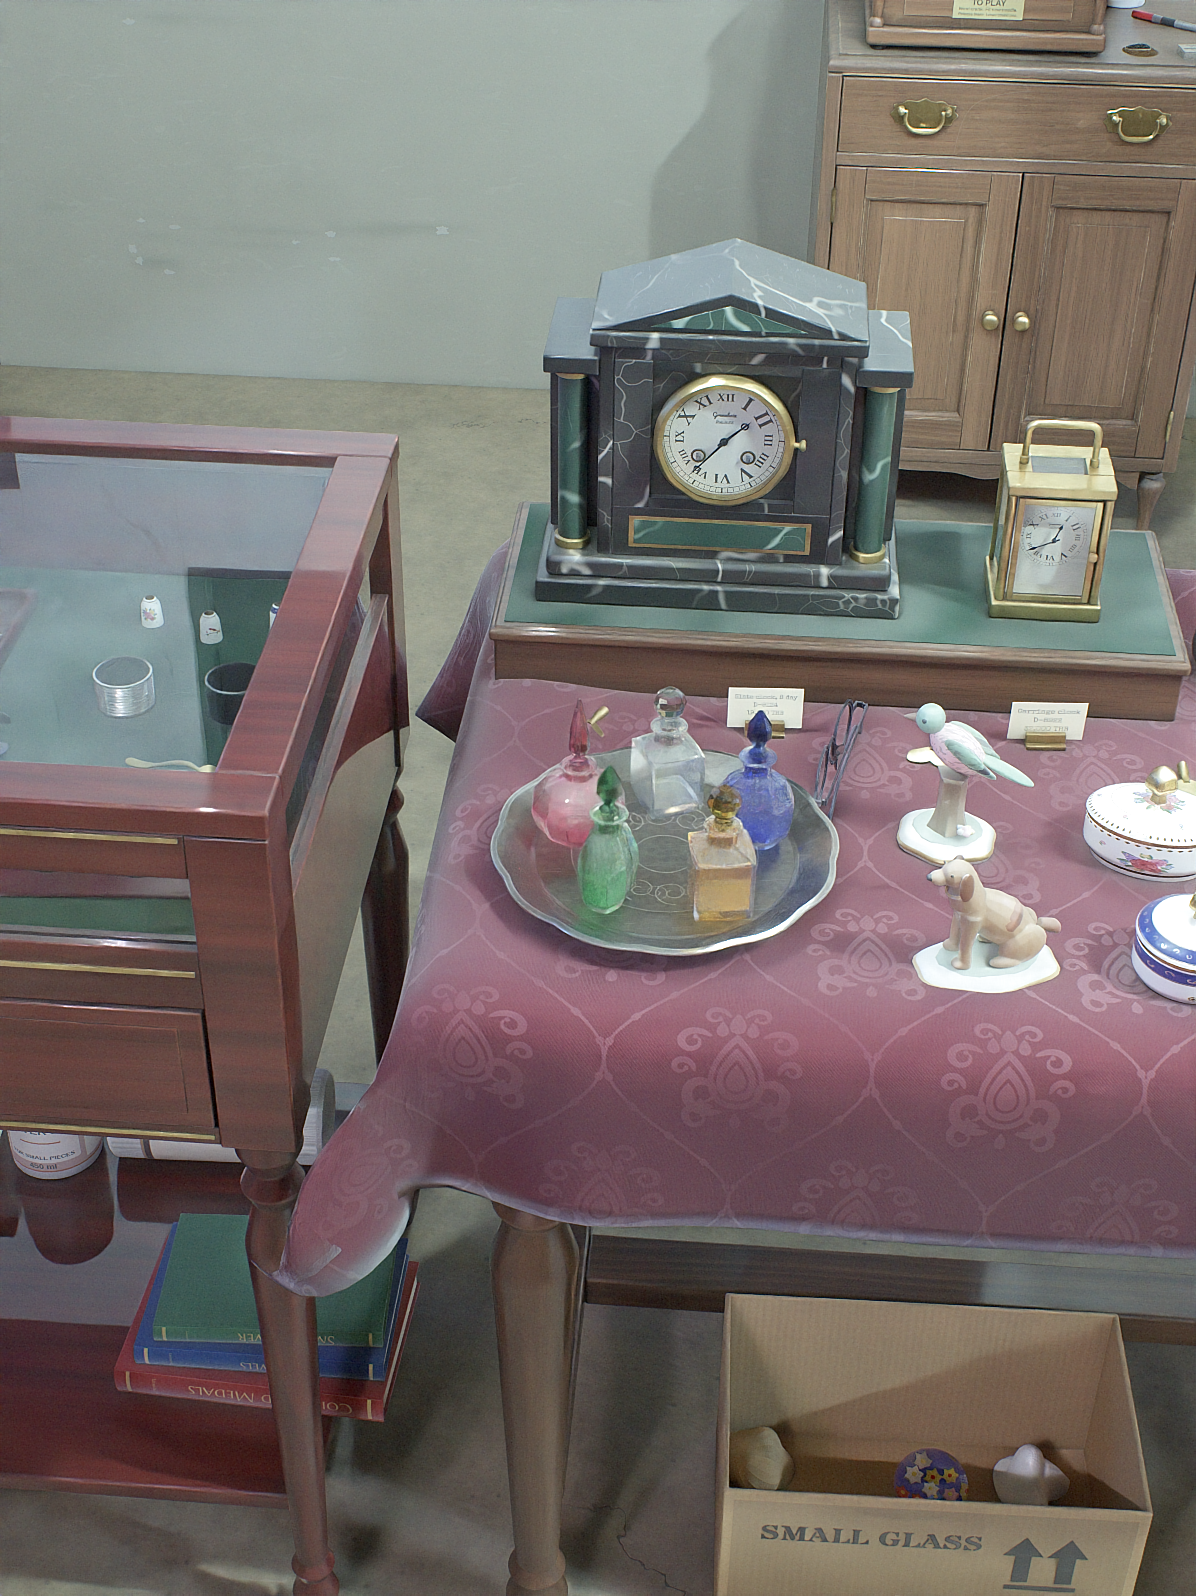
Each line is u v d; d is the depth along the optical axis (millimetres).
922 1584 1902
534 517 1936
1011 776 1598
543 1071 1484
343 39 3712
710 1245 2106
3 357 4110
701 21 3647
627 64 3698
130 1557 2015
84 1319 2000
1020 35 3156
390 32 3699
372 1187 1547
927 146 3231
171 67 3764
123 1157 2168
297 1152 1606
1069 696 1781
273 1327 1702
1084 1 3134
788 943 1549
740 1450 2067
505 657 1803
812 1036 1468
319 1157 1510
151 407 3977
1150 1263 2322
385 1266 1958
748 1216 1543
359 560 1689
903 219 3303
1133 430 3467
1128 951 1547
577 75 3716
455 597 3436
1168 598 1835
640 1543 2034
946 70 3165
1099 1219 1519
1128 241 3295
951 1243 1542
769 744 1756
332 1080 2171
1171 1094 1452
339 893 1712
